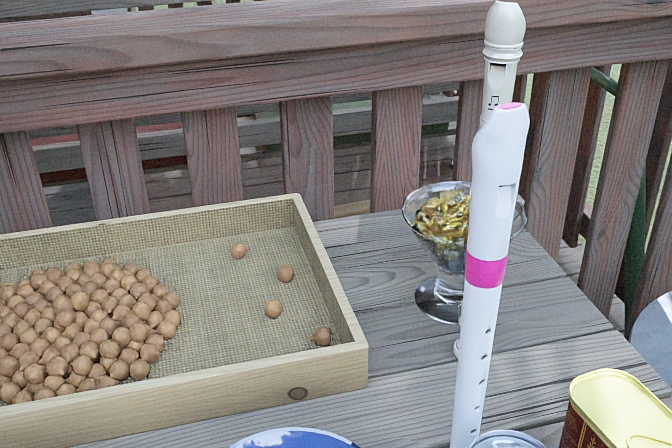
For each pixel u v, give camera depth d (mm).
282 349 686
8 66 778
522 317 738
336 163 2602
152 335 678
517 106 368
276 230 863
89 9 1307
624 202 1196
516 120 368
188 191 2444
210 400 614
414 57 922
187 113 927
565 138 1098
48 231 792
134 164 944
